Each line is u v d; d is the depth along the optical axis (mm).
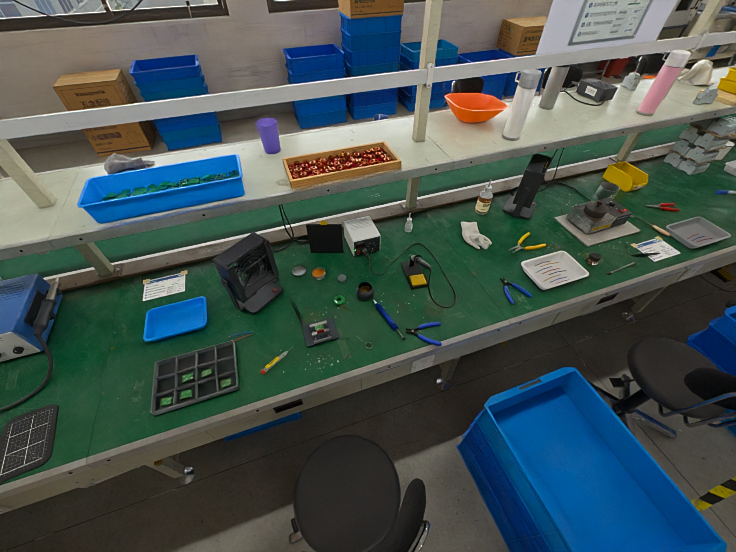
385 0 3274
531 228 1490
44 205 1037
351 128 1414
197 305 1197
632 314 2042
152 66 3318
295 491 1034
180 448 1015
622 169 1761
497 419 1279
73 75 3146
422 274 1280
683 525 1015
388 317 1142
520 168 1839
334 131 1395
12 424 923
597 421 1229
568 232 1470
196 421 927
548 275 1291
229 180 1009
